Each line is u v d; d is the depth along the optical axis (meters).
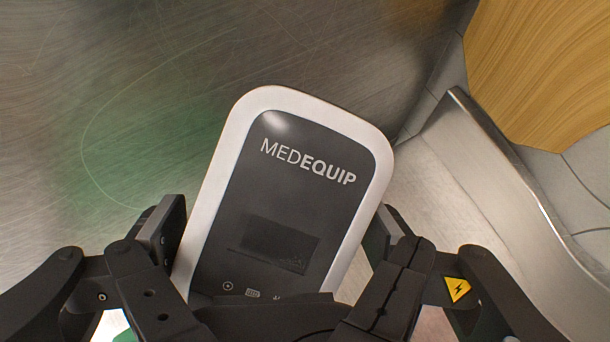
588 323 0.314
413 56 0.304
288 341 0.069
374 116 0.377
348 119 0.111
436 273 0.100
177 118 0.204
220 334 0.069
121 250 0.092
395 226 0.116
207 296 0.118
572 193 0.284
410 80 0.346
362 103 0.330
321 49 0.223
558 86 0.213
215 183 0.111
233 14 0.162
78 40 0.123
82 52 0.129
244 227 0.116
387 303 0.073
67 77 0.134
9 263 0.225
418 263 0.095
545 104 0.232
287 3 0.175
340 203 0.115
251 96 0.107
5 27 0.109
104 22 0.125
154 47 0.153
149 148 0.214
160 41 0.152
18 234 0.202
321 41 0.216
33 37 0.113
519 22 0.219
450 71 0.380
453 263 0.103
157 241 0.105
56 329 0.072
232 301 0.081
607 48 0.181
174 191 0.277
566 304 0.322
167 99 0.187
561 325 0.344
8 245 0.207
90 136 0.175
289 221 0.115
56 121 0.149
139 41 0.145
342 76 0.267
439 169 0.437
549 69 0.214
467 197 0.421
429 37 0.289
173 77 0.176
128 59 0.150
